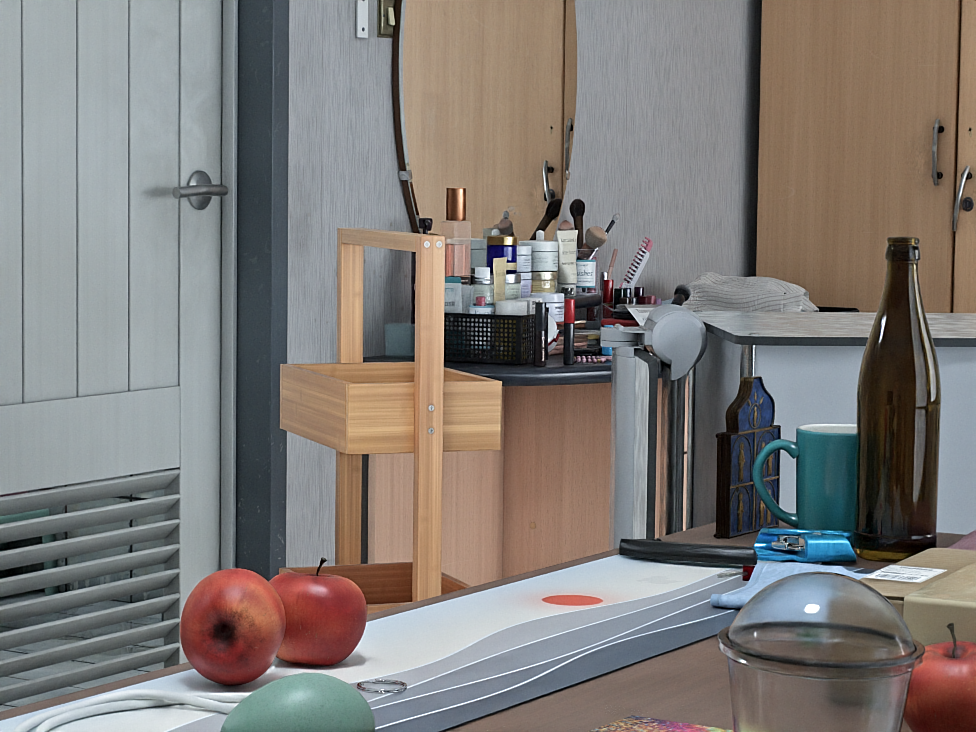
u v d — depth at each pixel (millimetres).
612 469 2796
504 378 4011
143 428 3886
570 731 1391
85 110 3735
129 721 1396
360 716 1239
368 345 4250
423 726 1392
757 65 5507
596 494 4471
